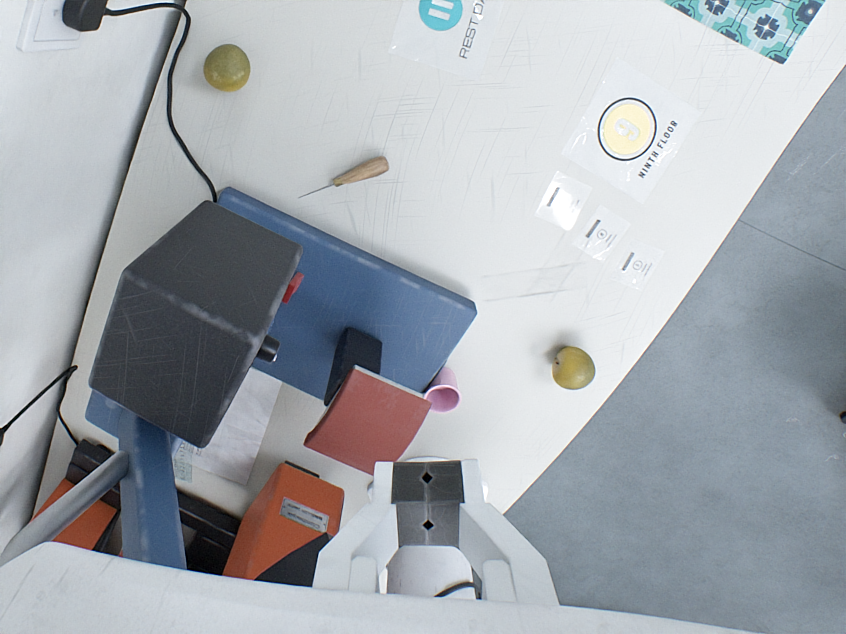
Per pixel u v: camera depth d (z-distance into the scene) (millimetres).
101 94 567
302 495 634
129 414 371
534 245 576
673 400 1321
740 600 1401
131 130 694
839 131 1070
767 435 1269
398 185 602
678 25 483
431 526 111
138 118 699
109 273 733
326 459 715
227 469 766
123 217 705
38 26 392
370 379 464
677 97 498
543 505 1506
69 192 594
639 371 1332
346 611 79
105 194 703
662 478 1380
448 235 600
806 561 1319
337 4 575
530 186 563
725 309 1231
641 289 551
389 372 613
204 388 313
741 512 1337
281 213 625
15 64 399
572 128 538
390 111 586
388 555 111
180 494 786
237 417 734
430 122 578
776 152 479
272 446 733
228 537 748
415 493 114
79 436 837
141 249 709
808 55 452
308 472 694
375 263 593
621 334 568
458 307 574
